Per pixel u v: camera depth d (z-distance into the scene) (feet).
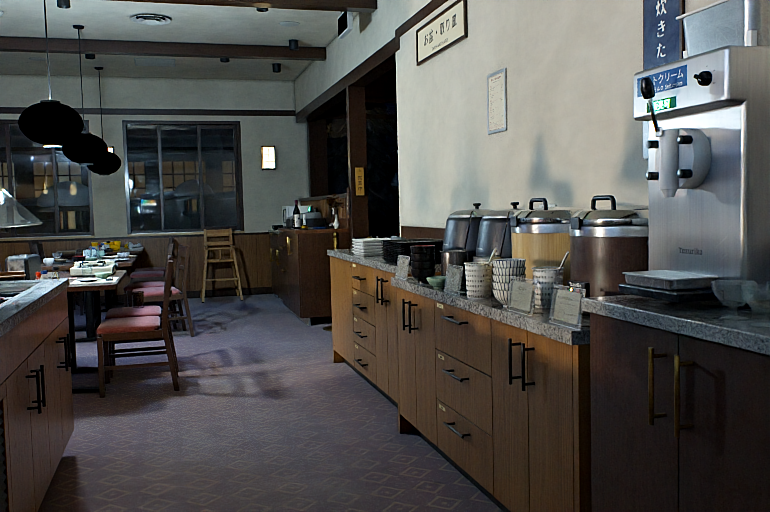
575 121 10.790
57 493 10.382
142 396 15.708
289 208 28.355
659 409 5.843
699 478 5.429
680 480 5.636
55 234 31.764
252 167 33.542
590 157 10.448
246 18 22.643
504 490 8.669
